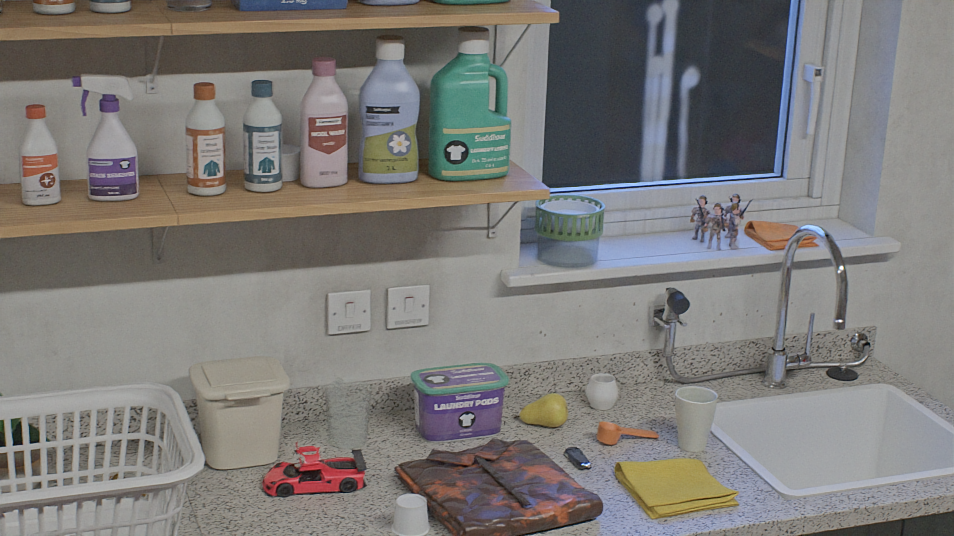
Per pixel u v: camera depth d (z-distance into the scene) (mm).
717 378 3301
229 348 2952
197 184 2660
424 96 2917
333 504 2722
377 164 2758
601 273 3114
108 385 2638
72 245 2785
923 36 3245
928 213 3400
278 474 2760
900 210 3372
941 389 3577
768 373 3269
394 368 3084
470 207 3024
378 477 2825
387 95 2719
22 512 2292
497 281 3097
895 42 3235
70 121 2711
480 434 2989
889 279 3423
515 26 2932
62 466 2623
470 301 3092
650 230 3341
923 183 3369
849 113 3413
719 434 3036
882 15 3271
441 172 2799
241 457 2825
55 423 2867
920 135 3325
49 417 2860
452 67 2758
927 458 3164
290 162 2762
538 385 3190
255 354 2974
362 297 2998
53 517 2632
